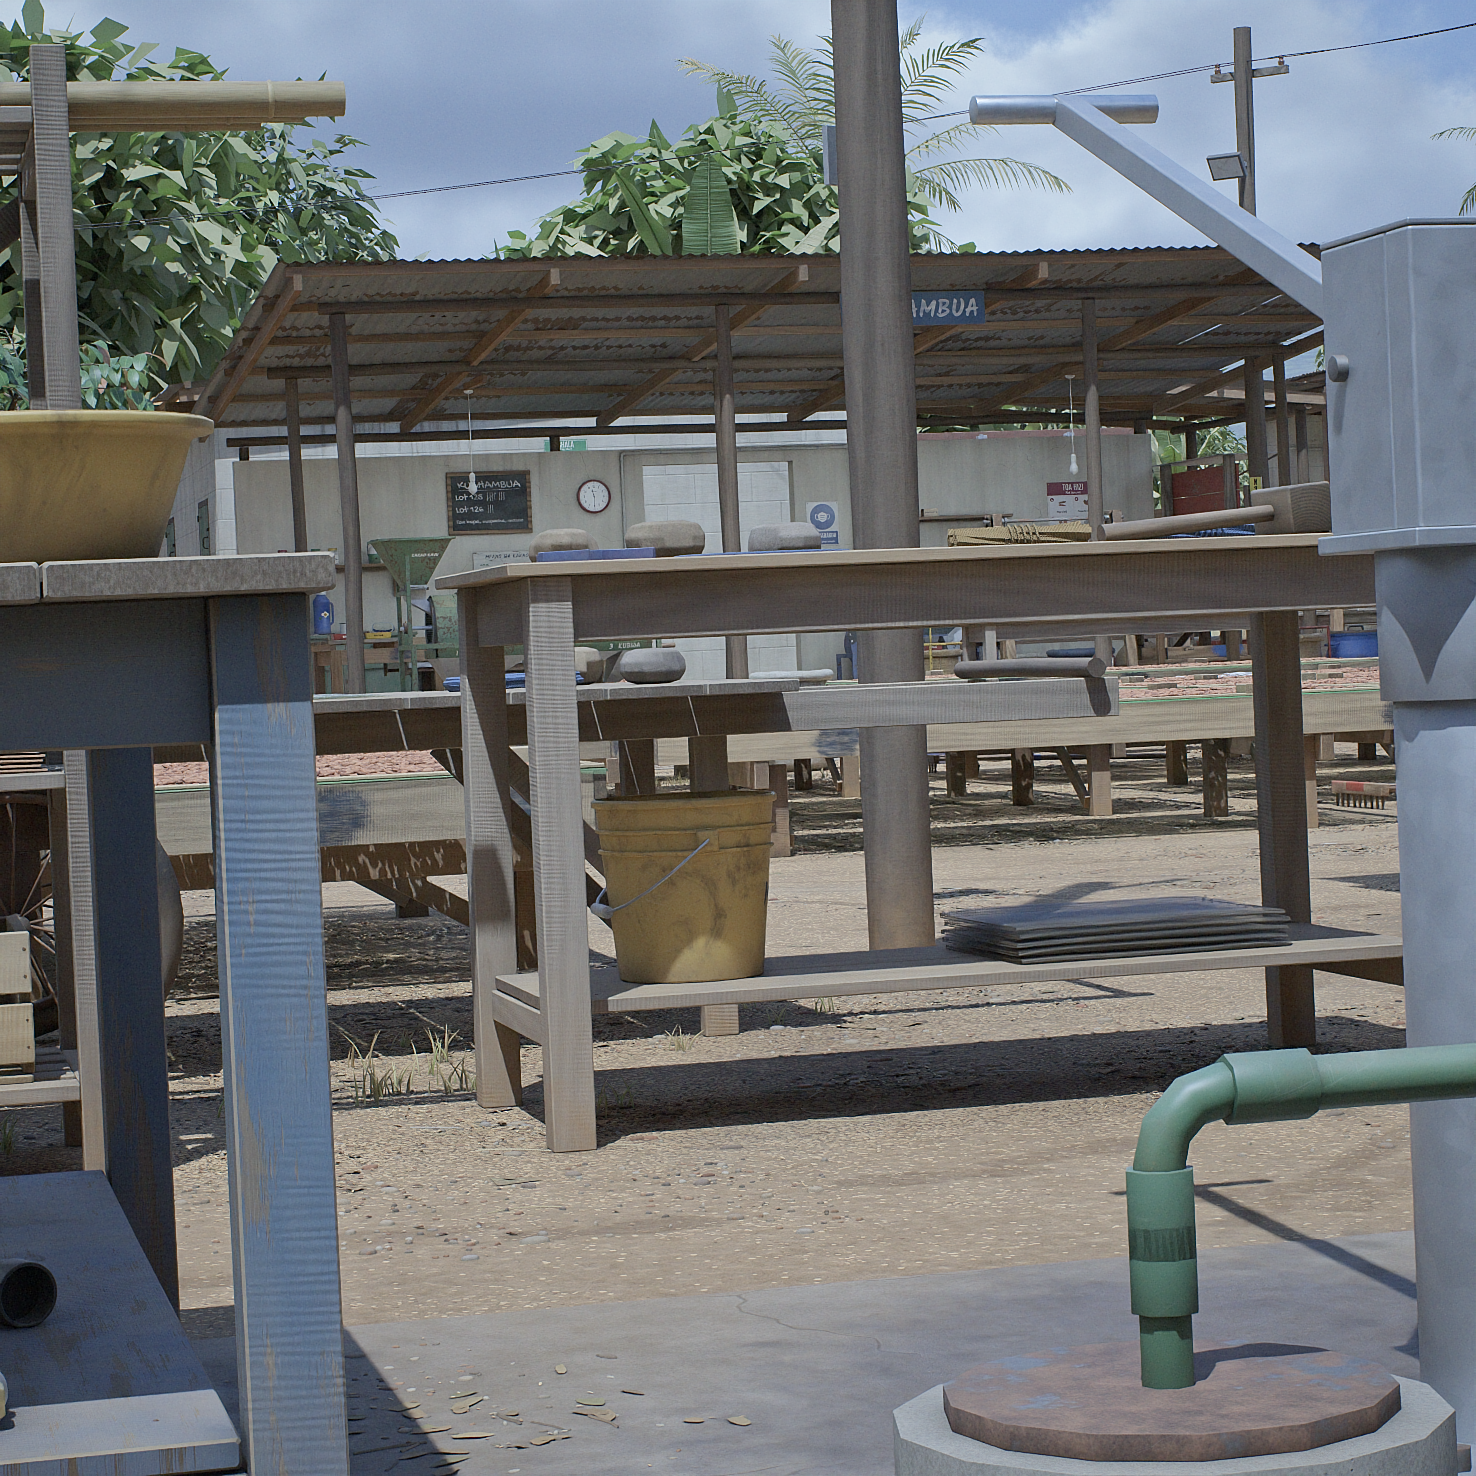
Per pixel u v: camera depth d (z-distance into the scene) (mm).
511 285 21024
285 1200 2150
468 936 8658
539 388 24983
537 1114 5192
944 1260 3817
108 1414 2250
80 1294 2694
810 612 4877
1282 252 3129
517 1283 3793
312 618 25494
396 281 20615
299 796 2150
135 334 37699
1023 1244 3896
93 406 23692
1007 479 26772
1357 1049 5546
